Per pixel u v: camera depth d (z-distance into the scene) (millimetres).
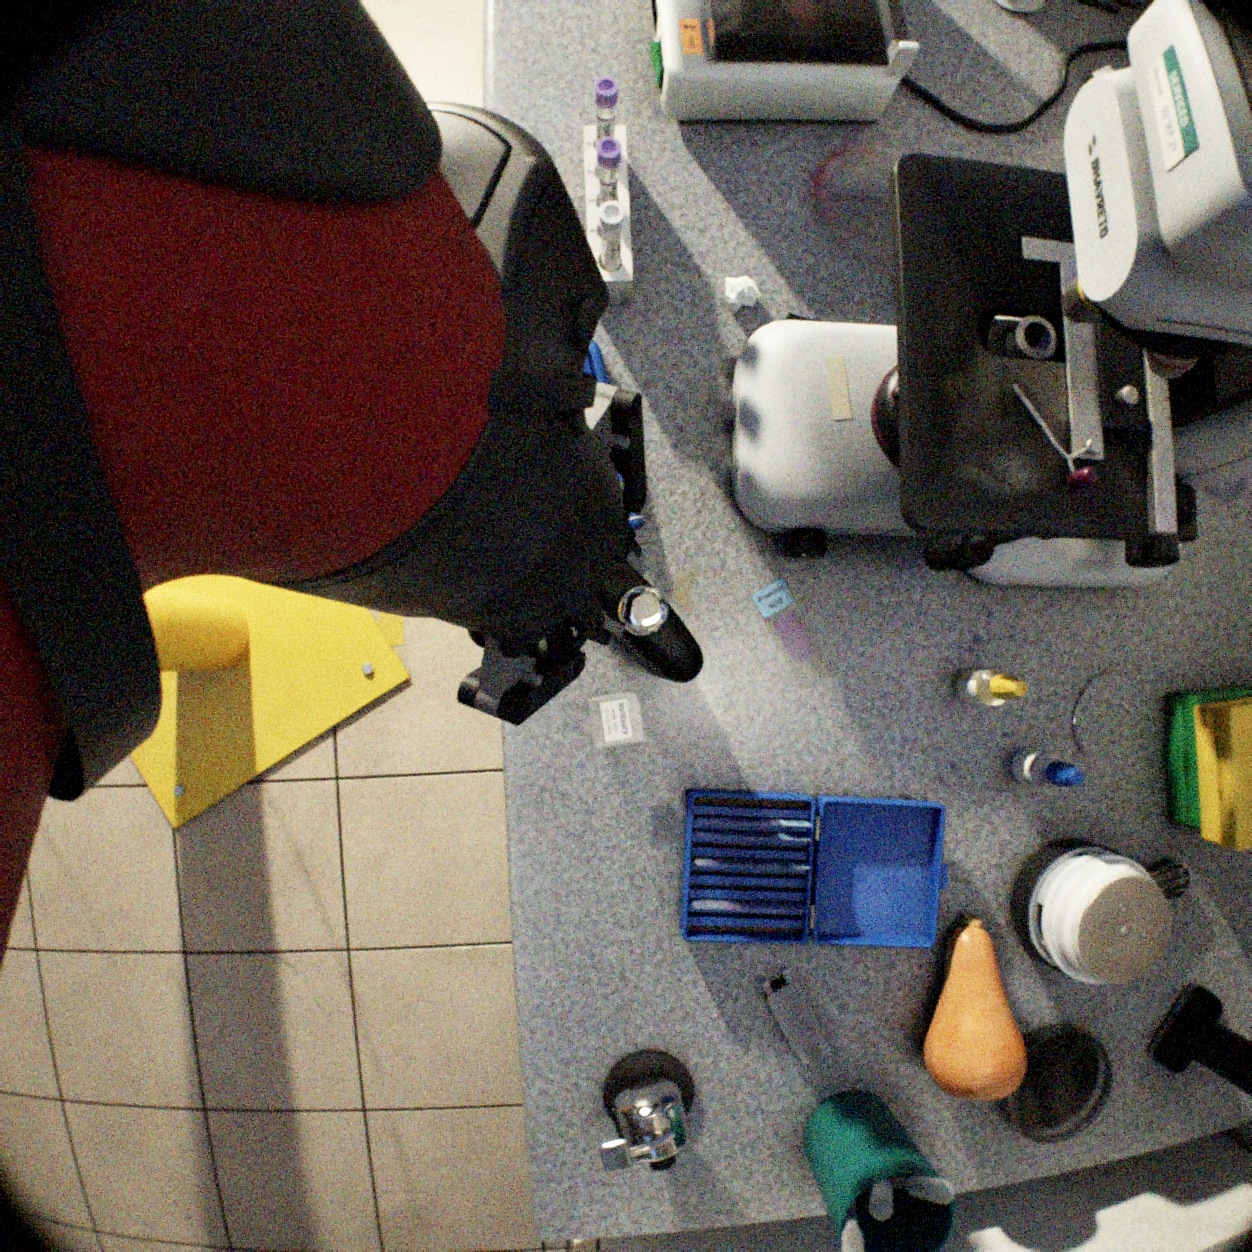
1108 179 220
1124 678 537
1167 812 538
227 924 1236
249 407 82
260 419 84
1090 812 533
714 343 522
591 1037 505
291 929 1244
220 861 1238
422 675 1269
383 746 1262
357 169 78
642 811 511
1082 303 297
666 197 522
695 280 522
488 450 132
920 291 341
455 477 127
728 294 513
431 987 1258
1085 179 232
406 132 87
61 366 56
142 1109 1215
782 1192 512
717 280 523
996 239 344
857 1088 517
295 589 140
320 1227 1232
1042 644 533
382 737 1262
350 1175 1239
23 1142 1193
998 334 360
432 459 118
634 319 518
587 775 509
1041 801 531
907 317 340
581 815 508
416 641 1269
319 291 83
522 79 517
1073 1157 528
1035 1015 527
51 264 53
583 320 169
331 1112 1241
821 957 517
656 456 517
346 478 105
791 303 526
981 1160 522
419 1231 1245
